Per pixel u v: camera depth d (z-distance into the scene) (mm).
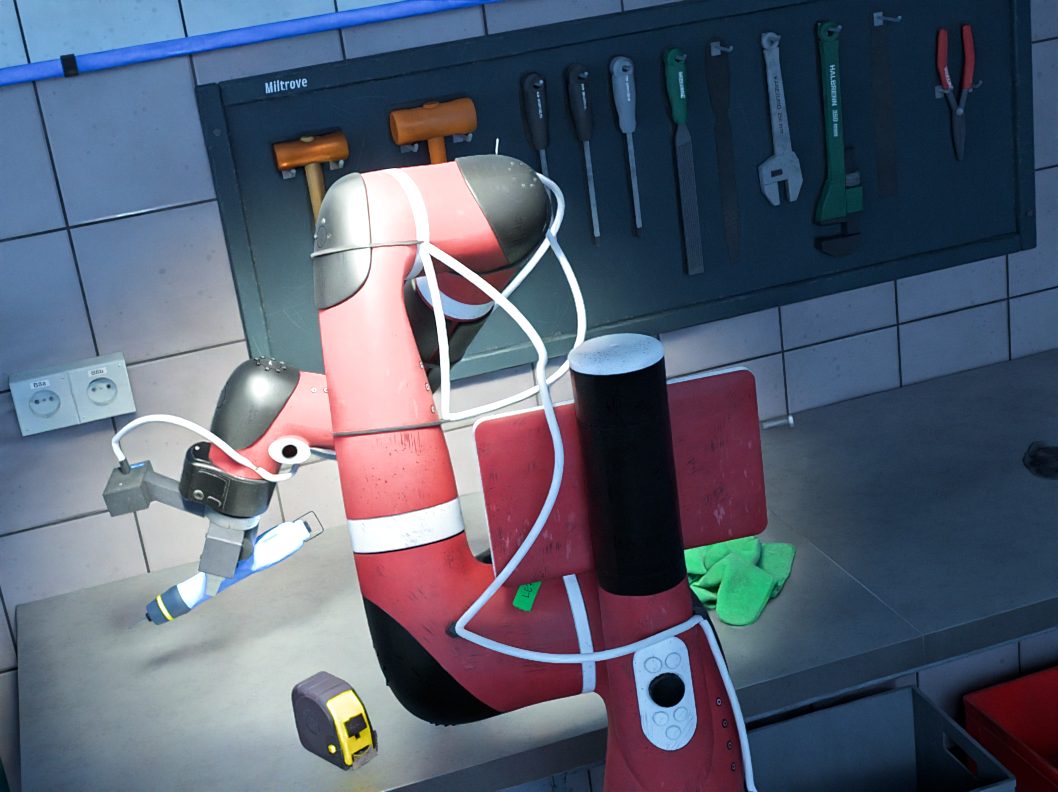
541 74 2240
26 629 2153
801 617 1911
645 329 2386
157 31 2084
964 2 2404
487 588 1486
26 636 2133
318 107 2160
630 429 1358
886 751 2672
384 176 1487
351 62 2143
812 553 2063
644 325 2384
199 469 1837
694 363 2462
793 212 2420
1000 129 2486
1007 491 2158
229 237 2160
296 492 2327
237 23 2112
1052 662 2851
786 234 2427
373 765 1731
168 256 2173
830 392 2550
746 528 1475
